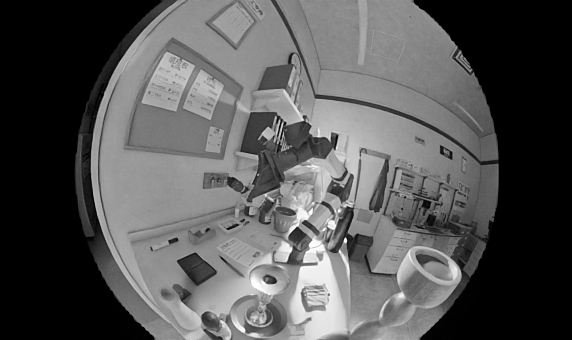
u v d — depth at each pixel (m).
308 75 1.413
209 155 0.513
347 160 1.761
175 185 0.382
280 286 0.142
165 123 0.282
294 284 0.322
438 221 0.958
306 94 1.524
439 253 0.054
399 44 0.589
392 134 1.497
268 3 0.322
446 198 0.994
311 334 0.127
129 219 0.178
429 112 1.133
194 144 0.425
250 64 0.545
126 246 0.132
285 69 0.606
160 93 0.219
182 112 0.331
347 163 1.776
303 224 0.463
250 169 0.858
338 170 0.458
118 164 0.140
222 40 0.318
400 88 1.350
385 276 0.999
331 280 0.350
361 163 1.698
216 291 0.214
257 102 0.677
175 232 0.369
